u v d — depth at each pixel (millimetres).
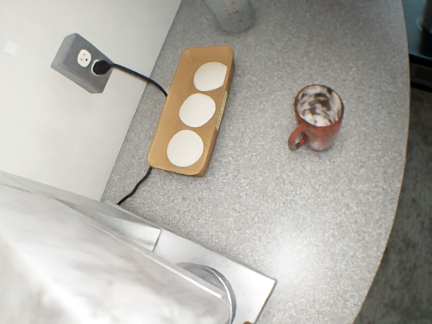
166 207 530
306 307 321
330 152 315
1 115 413
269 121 395
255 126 414
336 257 299
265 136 400
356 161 282
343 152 299
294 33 347
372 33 226
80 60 423
